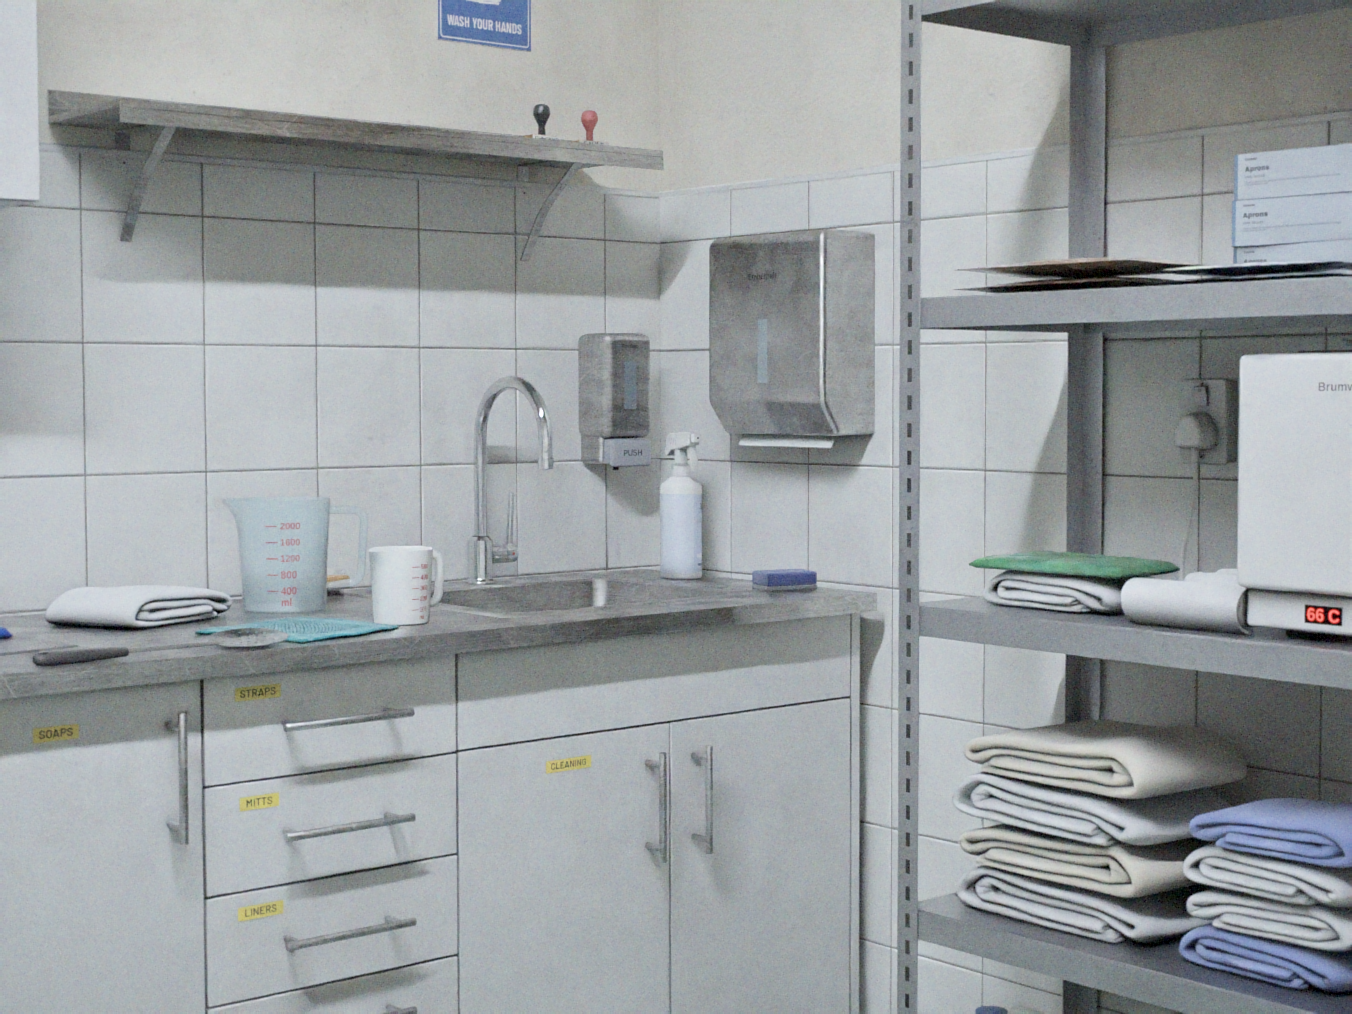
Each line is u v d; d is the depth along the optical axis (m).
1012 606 2.800
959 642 3.299
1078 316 2.581
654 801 3.134
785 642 3.300
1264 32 2.832
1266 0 2.807
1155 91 2.975
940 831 3.345
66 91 3.082
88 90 3.109
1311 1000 2.407
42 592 3.087
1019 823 2.754
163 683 2.598
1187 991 2.490
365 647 2.743
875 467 3.431
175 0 3.195
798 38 3.542
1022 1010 2.806
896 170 3.367
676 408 3.820
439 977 2.889
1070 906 2.712
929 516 3.339
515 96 3.621
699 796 3.193
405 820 2.790
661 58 3.825
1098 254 3.044
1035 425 3.162
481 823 2.926
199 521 3.251
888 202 3.385
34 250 3.059
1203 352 2.921
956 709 3.309
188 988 2.637
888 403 3.401
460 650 2.842
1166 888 2.644
